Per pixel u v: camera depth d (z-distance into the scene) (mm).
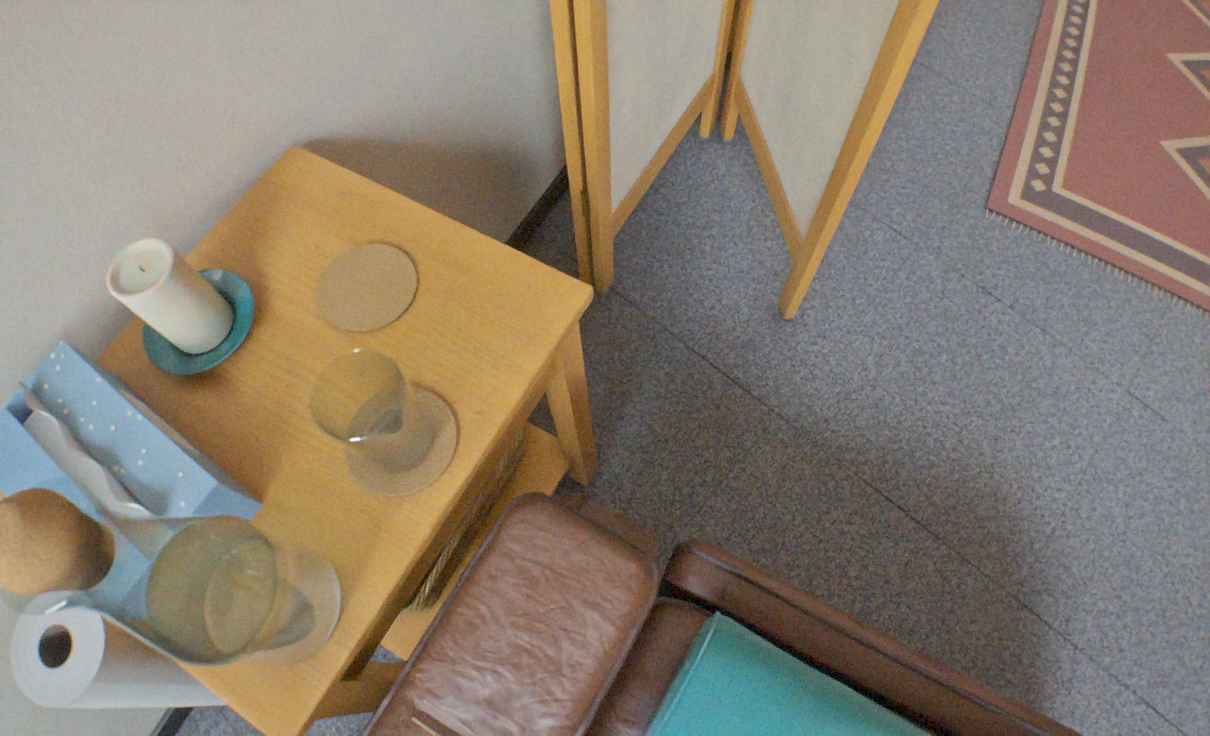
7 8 389
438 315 601
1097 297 1305
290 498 530
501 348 587
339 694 537
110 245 565
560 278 618
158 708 918
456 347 588
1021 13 1684
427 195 991
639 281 1319
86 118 491
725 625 574
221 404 565
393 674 679
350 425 552
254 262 627
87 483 483
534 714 456
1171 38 1663
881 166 1444
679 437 1182
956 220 1383
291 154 684
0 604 592
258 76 629
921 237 1364
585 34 761
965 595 1064
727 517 1122
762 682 524
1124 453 1164
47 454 492
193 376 576
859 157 865
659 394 1217
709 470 1156
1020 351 1253
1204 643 1016
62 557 255
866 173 1435
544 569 494
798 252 1135
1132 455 1162
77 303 558
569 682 463
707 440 1179
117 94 506
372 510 527
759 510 1127
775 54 1090
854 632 634
